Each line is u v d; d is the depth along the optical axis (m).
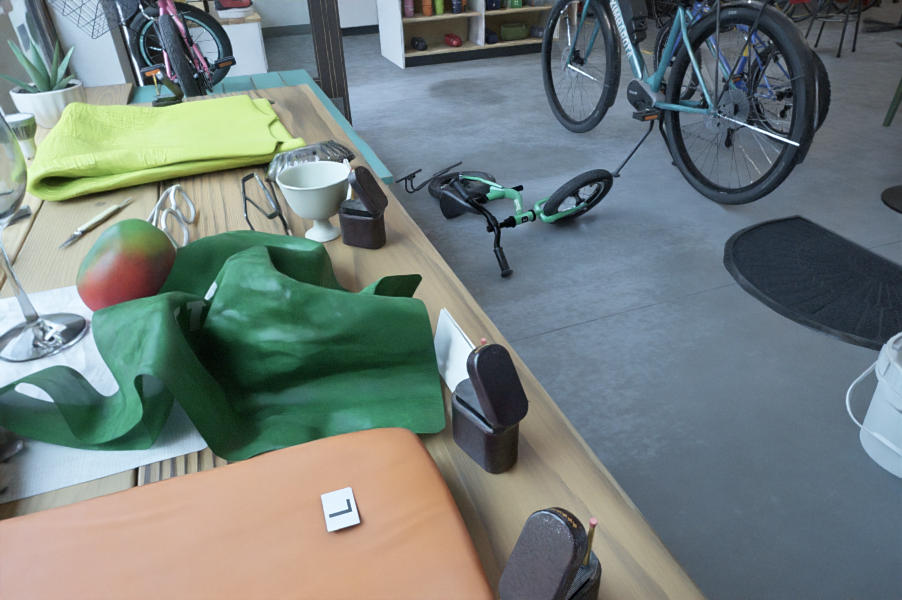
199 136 0.926
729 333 1.759
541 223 2.412
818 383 1.566
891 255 2.108
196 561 0.296
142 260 0.496
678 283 1.999
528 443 0.399
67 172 0.748
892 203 2.433
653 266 2.098
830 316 1.803
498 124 3.538
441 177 2.695
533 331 1.799
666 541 1.193
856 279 1.968
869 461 1.345
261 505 0.319
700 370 1.625
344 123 2.204
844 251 2.125
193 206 0.723
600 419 1.482
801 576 1.123
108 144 0.893
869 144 3.053
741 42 5.337
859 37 5.355
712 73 4.414
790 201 2.510
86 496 0.373
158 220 0.655
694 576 1.130
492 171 2.907
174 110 0.996
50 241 0.677
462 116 3.699
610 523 0.345
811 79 1.944
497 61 5.001
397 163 3.042
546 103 3.883
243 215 0.718
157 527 0.312
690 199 2.560
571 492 0.364
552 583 0.247
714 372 1.616
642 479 1.324
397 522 0.308
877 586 1.102
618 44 2.858
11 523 0.316
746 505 1.258
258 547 0.302
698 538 1.197
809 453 1.370
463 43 5.140
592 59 4.947
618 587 0.313
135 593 0.284
